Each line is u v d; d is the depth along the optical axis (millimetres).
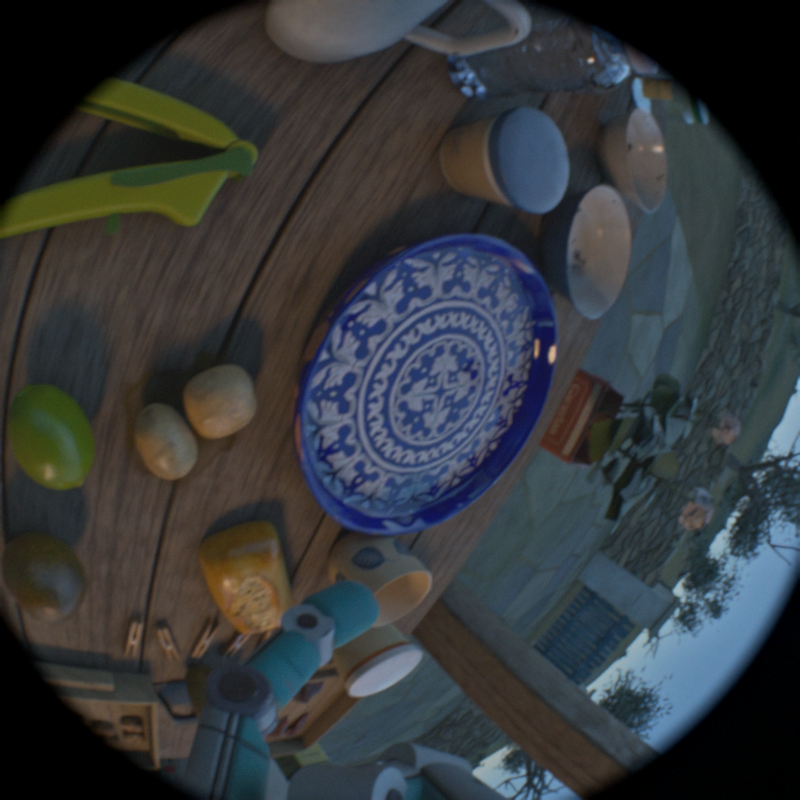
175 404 249
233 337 256
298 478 339
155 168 150
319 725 598
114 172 137
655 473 479
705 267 3175
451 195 297
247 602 313
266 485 323
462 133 242
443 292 323
